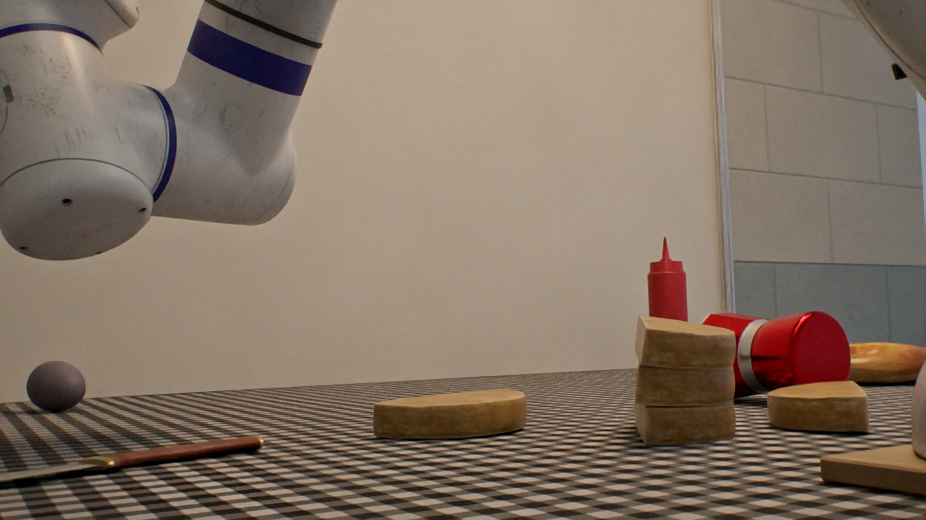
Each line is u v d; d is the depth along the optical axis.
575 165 1.762
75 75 0.621
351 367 1.495
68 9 0.645
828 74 2.392
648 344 0.608
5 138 0.592
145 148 0.651
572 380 1.430
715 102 1.957
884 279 2.447
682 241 1.887
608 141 1.808
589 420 0.797
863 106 2.459
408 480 0.497
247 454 0.625
